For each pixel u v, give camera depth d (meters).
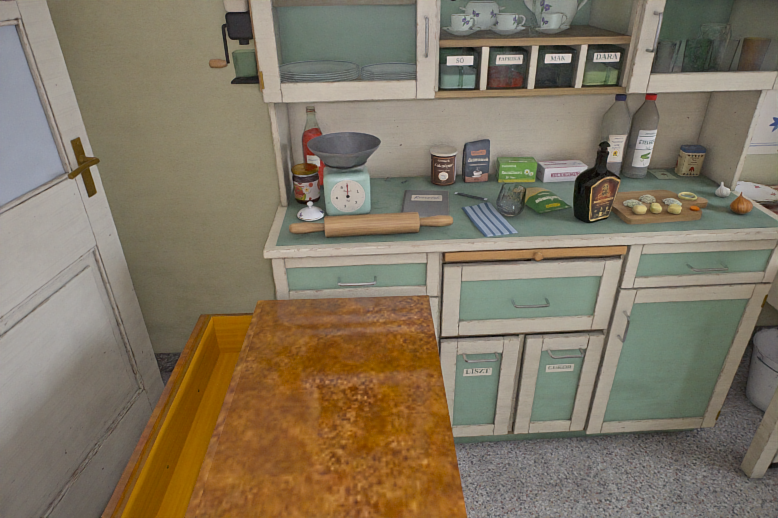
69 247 1.443
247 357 1.216
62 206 1.410
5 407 1.263
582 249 1.427
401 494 0.897
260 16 1.280
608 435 1.905
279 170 1.560
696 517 1.621
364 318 1.344
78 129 1.456
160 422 1.080
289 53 1.627
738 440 1.878
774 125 1.844
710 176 1.767
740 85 1.430
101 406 1.617
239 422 1.043
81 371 1.521
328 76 1.418
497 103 1.727
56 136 1.383
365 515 0.863
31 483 1.354
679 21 1.645
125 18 1.568
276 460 0.962
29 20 1.274
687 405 1.773
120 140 1.746
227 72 1.659
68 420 1.477
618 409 1.763
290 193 1.685
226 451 0.981
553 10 1.487
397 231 1.419
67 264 1.439
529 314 1.546
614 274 1.484
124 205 1.859
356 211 1.527
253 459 0.964
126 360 1.743
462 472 1.775
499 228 1.455
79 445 1.527
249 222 1.919
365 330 1.300
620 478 1.746
